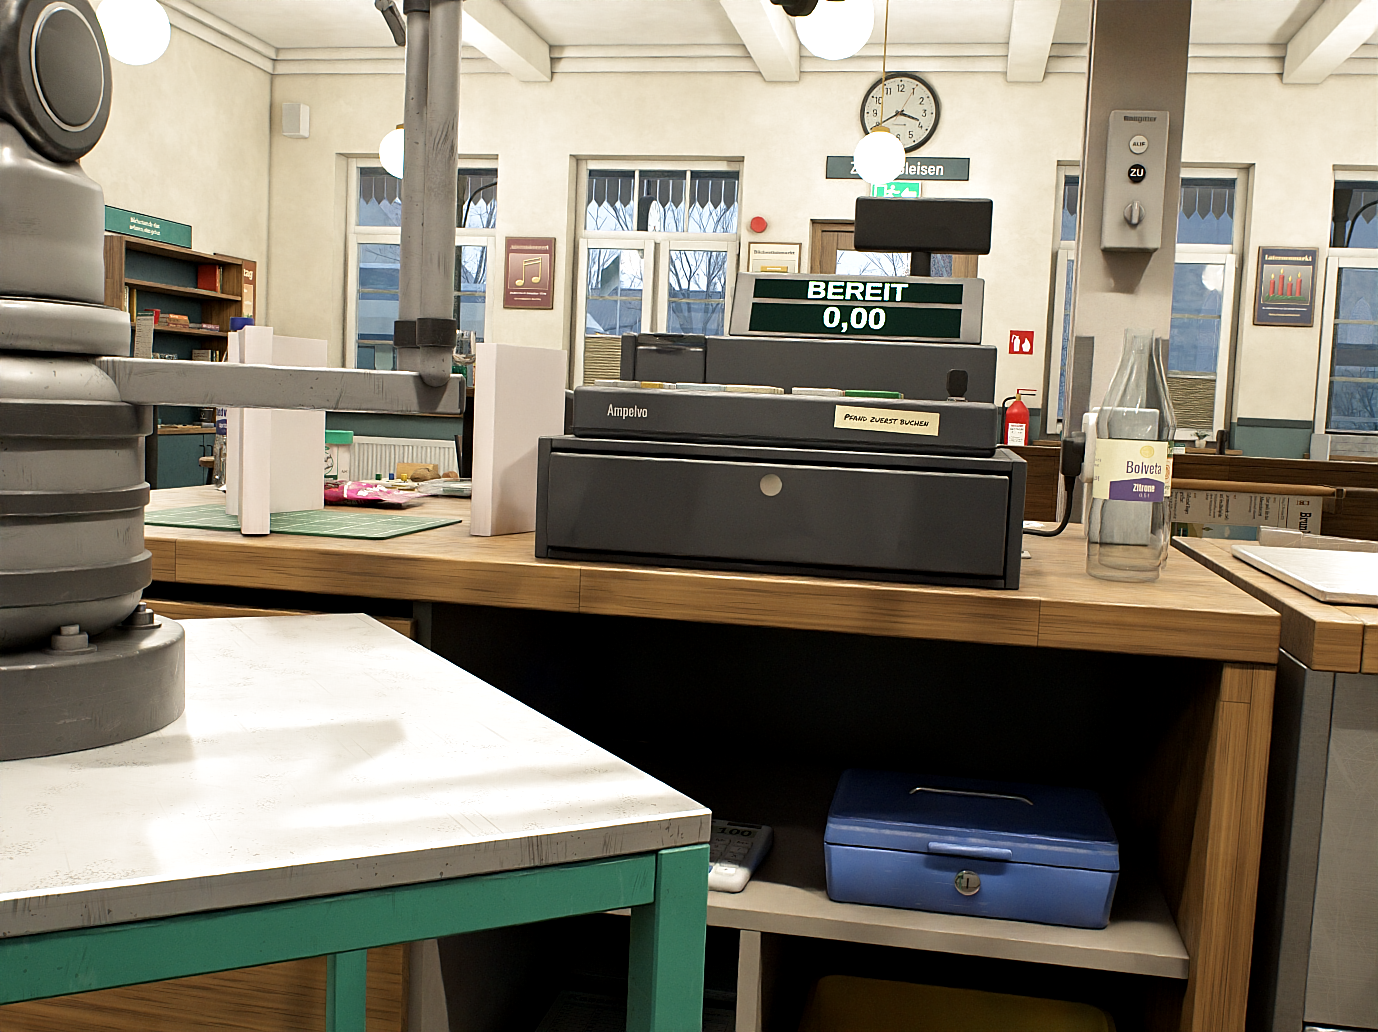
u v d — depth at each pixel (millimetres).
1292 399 8365
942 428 1109
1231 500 3390
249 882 515
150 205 8166
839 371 1280
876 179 7375
